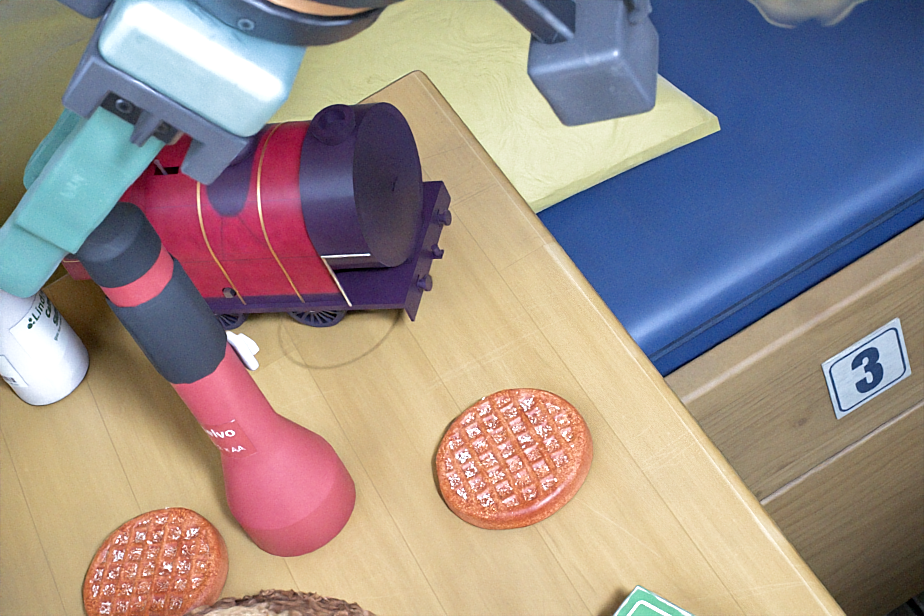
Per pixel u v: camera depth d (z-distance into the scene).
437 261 0.742
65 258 0.717
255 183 0.676
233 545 0.681
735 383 1.123
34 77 1.261
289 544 0.660
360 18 0.377
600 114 0.408
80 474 0.731
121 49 0.368
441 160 0.781
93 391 0.760
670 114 1.159
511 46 1.178
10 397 0.775
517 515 0.638
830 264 1.171
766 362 1.123
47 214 0.448
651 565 0.614
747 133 1.218
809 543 1.276
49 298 0.809
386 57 1.189
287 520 0.651
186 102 0.377
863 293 1.123
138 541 0.688
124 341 0.774
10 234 0.464
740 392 1.130
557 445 0.652
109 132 0.416
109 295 0.575
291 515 0.650
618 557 0.621
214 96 0.374
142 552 0.682
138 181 0.692
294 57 0.377
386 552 0.655
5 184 1.213
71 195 0.438
